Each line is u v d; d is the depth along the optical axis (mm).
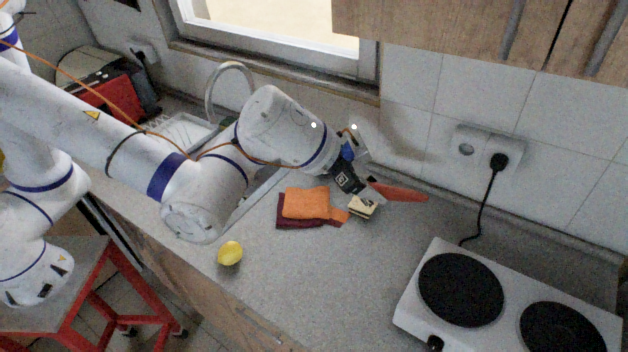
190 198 517
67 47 1754
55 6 1653
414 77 890
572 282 828
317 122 598
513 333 687
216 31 1308
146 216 1096
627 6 331
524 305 727
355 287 863
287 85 1187
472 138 852
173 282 1597
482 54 475
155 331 1741
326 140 603
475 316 708
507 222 968
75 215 1621
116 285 1954
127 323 1595
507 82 765
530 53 441
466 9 453
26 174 907
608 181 765
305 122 573
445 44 497
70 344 996
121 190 1196
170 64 1552
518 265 872
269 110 529
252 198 1115
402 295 768
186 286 1449
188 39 1468
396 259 913
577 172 793
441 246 850
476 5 444
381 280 872
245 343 1448
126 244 2167
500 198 959
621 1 331
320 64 1110
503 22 438
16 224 910
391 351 746
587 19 387
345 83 1082
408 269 888
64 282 1038
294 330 796
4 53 675
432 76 860
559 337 668
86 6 1685
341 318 808
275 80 1208
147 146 543
